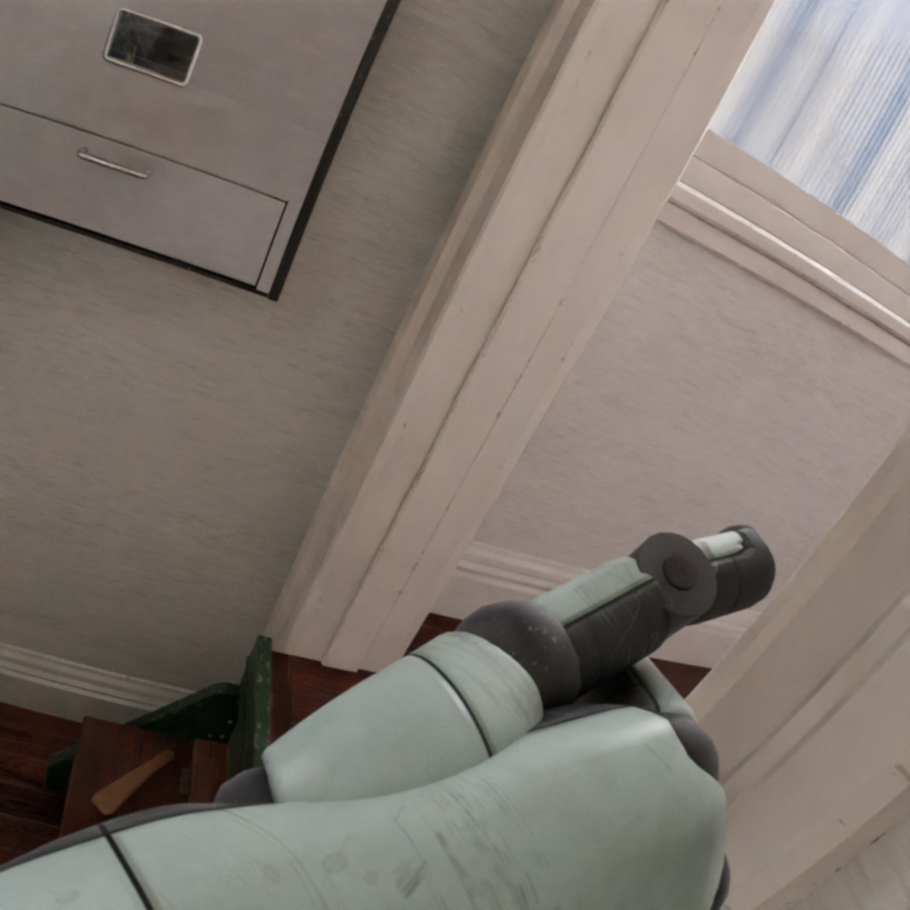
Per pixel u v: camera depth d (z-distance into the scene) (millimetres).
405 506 963
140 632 1285
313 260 974
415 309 905
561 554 1332
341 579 1031
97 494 1115
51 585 1198
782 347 1165
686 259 1055
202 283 965
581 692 115
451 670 100
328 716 94
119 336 984
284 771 86
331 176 918
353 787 83
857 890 224
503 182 773
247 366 1041
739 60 726
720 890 98
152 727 1144
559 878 79
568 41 721
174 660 1335
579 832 83
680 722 103
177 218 801
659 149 771
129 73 707
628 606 119
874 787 209
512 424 935
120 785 1018
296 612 1086
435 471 941
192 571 1225
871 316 1125
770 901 237
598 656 114
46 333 962
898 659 218
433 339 855
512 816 82
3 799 1148
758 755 264
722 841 96
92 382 1013
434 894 73
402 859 75
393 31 832
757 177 1121
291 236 836
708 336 1132
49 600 1215
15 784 1186
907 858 212
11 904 62
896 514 251
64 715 1352
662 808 88
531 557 1316
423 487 951
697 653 1531
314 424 1109
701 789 93
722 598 131
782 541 1417
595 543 1331
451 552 1034
